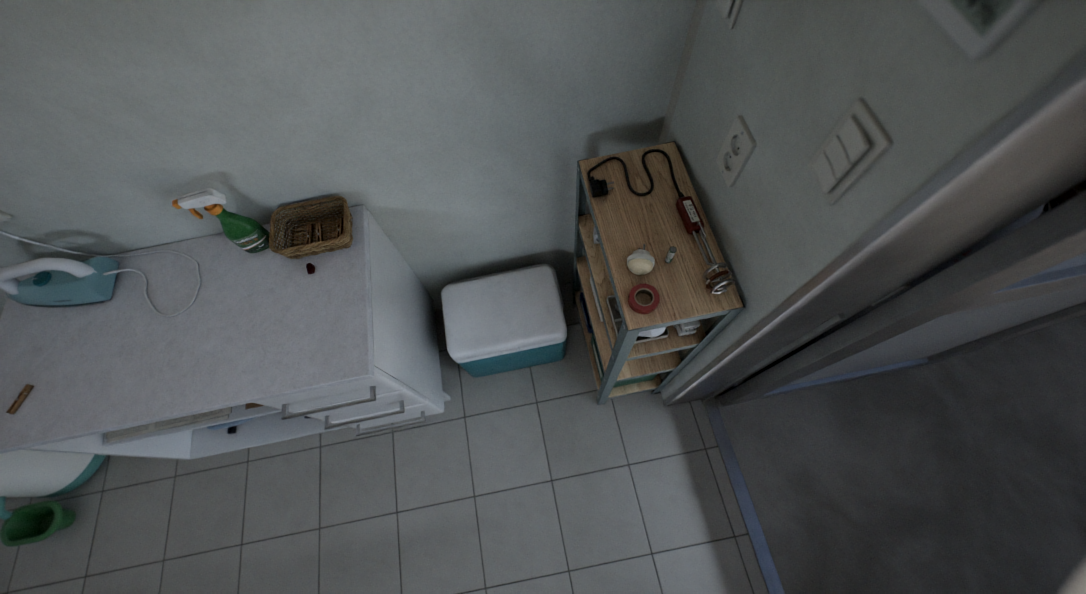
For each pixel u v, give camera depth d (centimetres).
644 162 103.8
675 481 159.7
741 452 162.0
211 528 165.1
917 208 47.3
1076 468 152.0
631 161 105.0
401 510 162.7
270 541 161.8
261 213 117.0
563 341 156.7
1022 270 61.9
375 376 107.1
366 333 105.3
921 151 45.9
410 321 143.0
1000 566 142.7
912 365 161.0
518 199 132.5
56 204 101.3
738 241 87.9
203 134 91.8
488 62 89.0
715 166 91.1
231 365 104.6
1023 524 146.7
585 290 146.9
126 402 102.8
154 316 111.5
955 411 162.1
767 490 156.4
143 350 107.9
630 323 88.8
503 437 170.4
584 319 174.6
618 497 159.0
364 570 155.8
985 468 154.1
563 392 175.6
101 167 94.5
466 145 108.5
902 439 159.7
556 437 169.0
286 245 115.1
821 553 147.7
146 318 111.5
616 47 91.4
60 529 165.8
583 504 159.0
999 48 37.2
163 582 159.0
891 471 155.9
